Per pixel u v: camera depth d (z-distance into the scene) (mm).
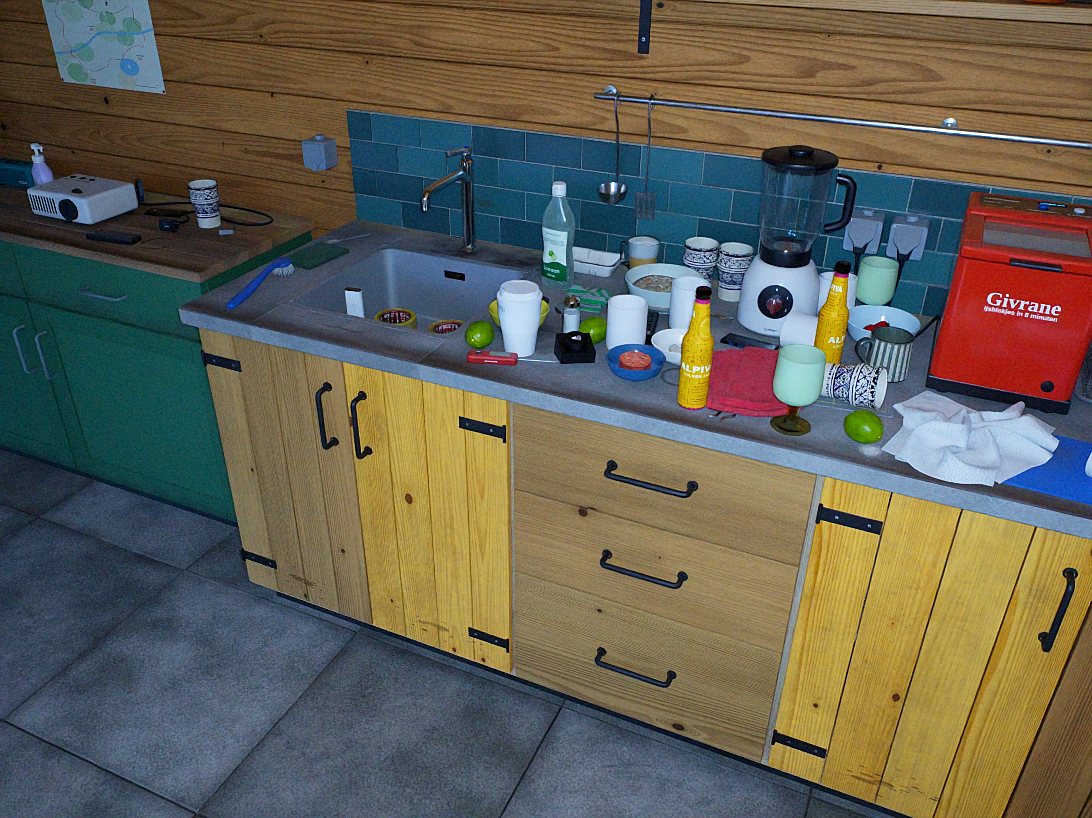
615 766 2053
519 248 2345
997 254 1532
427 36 2197
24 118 2908
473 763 2055
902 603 1600
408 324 2262
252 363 2016
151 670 2286
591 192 2194
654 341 1799
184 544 2721
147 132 2716
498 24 2109
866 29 1799
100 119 2772
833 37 1830
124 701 2199
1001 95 1755
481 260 2267
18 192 2778
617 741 2113
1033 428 1497
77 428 2769
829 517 1578
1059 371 1575
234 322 1943
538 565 1933
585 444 1731
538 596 1976
